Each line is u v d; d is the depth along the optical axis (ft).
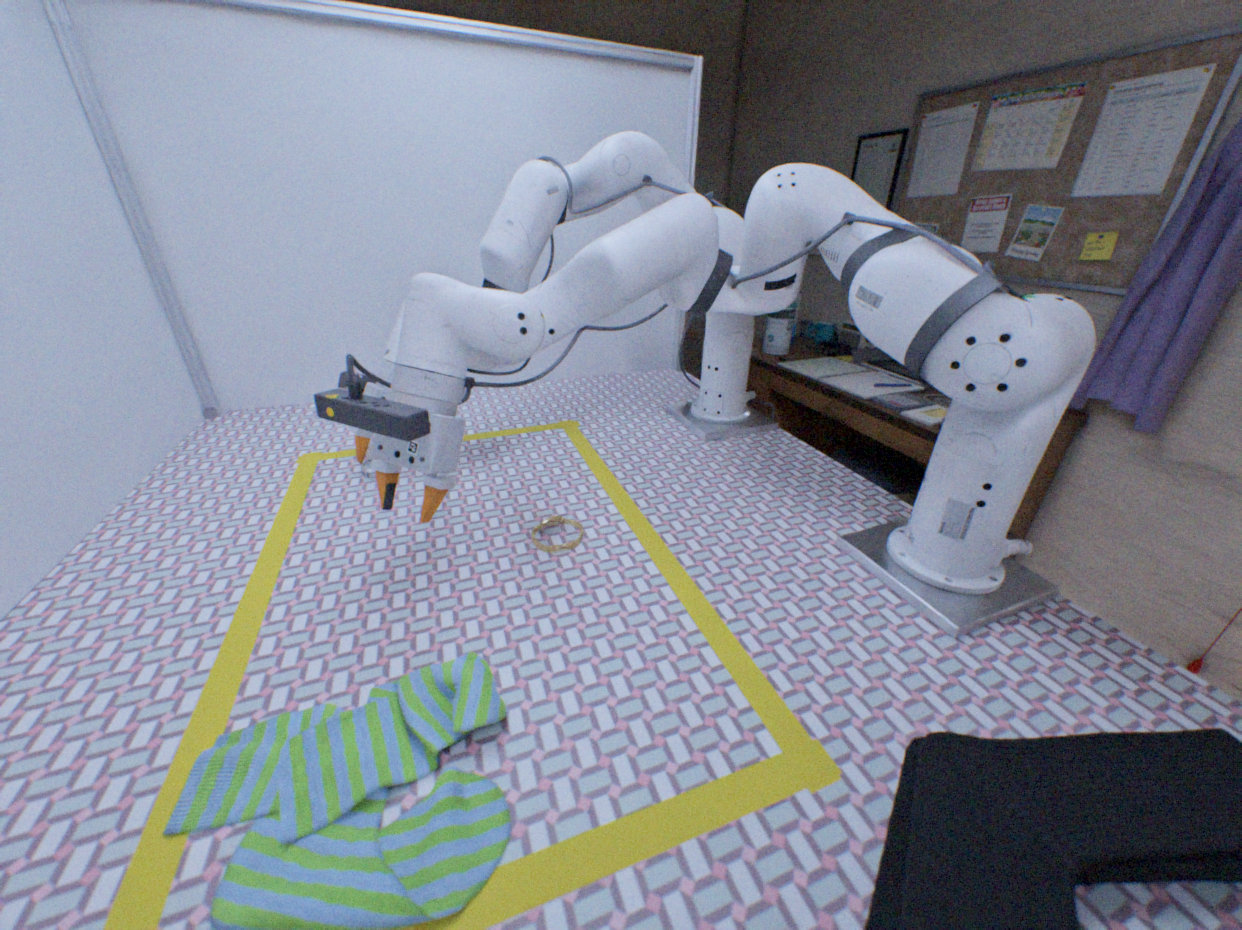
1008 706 1.423
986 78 5.226
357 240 3.220
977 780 1.101
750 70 8.571
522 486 2.518
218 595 1.760
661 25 8.059
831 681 1.489
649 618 1.709
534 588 1.833
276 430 3.086
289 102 2.809
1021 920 0.871
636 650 1.581
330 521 2.196
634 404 3.656
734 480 2.626
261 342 3.266
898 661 1.563
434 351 1.677
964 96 5.427
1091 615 1.765
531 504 2.364
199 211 2.868
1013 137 5.057
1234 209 3.674
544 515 2.280
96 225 2.443
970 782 1.096
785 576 1.926
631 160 2.336
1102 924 0.976
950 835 0.999
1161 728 1.367
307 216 3.068
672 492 2.497
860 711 1.399
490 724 1.340
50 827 1.087
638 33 7.983
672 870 1.047
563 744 1.294
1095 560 5.021
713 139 9.188
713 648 1.594
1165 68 3.981
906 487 5.544
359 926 0.926
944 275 1.374
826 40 7.017
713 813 1.149
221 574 1.861
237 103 2.731
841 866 1.059
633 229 1.850
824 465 2.811
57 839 1.066
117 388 2.407
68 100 2.375
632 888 1.017
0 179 1.903
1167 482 4.412
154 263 2.855
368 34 2.809
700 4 8.144
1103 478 4.849
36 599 1.718
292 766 1.200
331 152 2.977
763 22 8.096
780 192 1.758
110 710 1.346
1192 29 3.830
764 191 1.784
